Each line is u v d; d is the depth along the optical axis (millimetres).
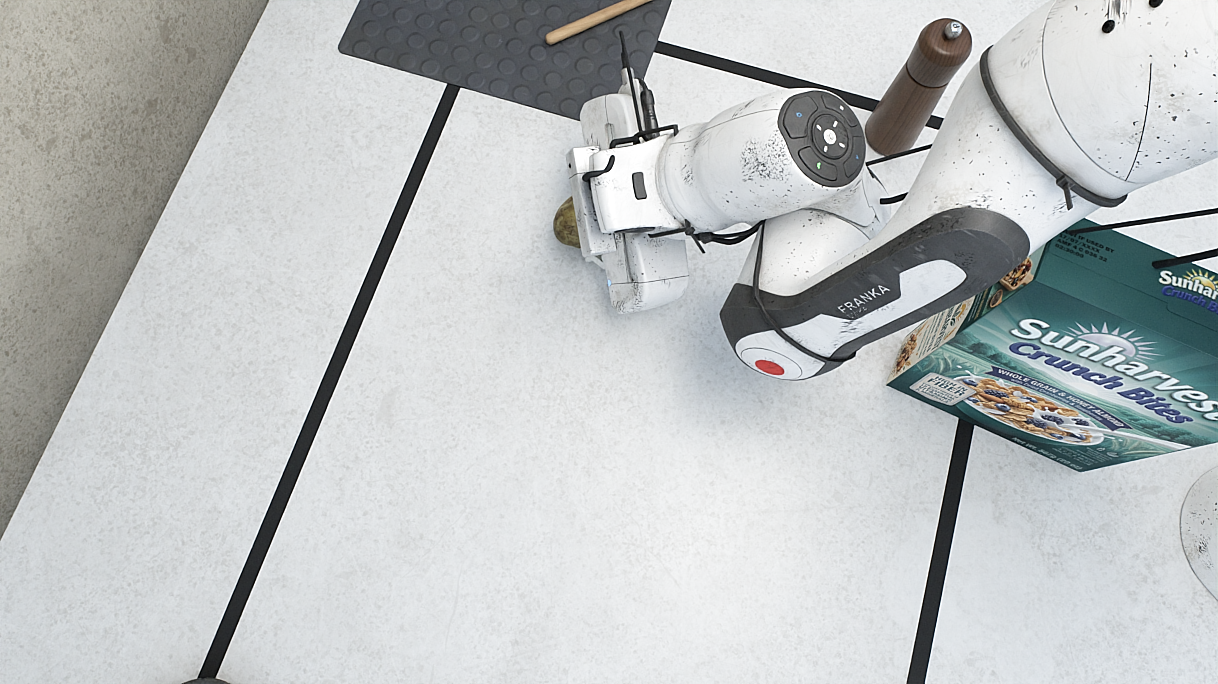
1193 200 846
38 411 895
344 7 911
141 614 741
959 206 443
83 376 800
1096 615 738
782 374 617
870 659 729
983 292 606
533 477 773
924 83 741
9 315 818
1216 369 505
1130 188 415
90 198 876
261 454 780
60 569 752
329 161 861
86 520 764
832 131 550
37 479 774
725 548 755
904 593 744
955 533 758
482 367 801
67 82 802
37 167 798
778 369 611
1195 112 352
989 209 437
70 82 805
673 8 909
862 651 731
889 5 910
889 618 738
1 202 770
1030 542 756
